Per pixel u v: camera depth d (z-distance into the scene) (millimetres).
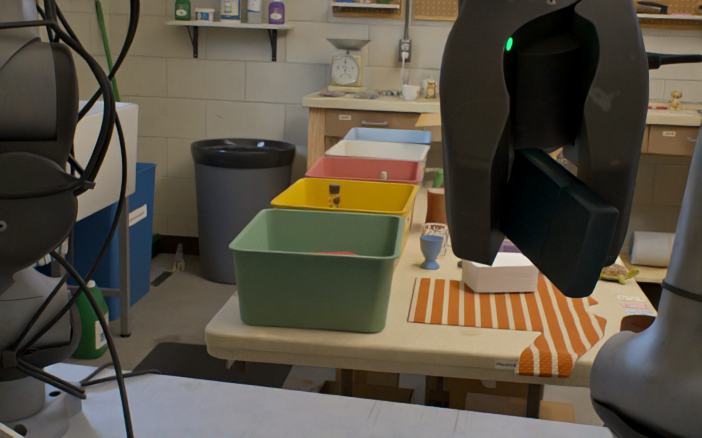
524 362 1371
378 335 1450
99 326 3277
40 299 782
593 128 332
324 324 1457
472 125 340
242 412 872
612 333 1504
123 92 4650
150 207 4008
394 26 4429
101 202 3088
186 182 4707
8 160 536
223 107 4606
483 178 336
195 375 3167
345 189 2089
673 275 675
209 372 3203
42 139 567
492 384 2577
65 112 557
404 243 1958
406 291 1695
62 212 546
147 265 4050
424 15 4384
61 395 835
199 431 829
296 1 4459
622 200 338
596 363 713
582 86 388
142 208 3901
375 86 4498
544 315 1577
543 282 1783
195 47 4559
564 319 1560
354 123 3955
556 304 1643
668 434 666
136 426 834
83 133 2882
